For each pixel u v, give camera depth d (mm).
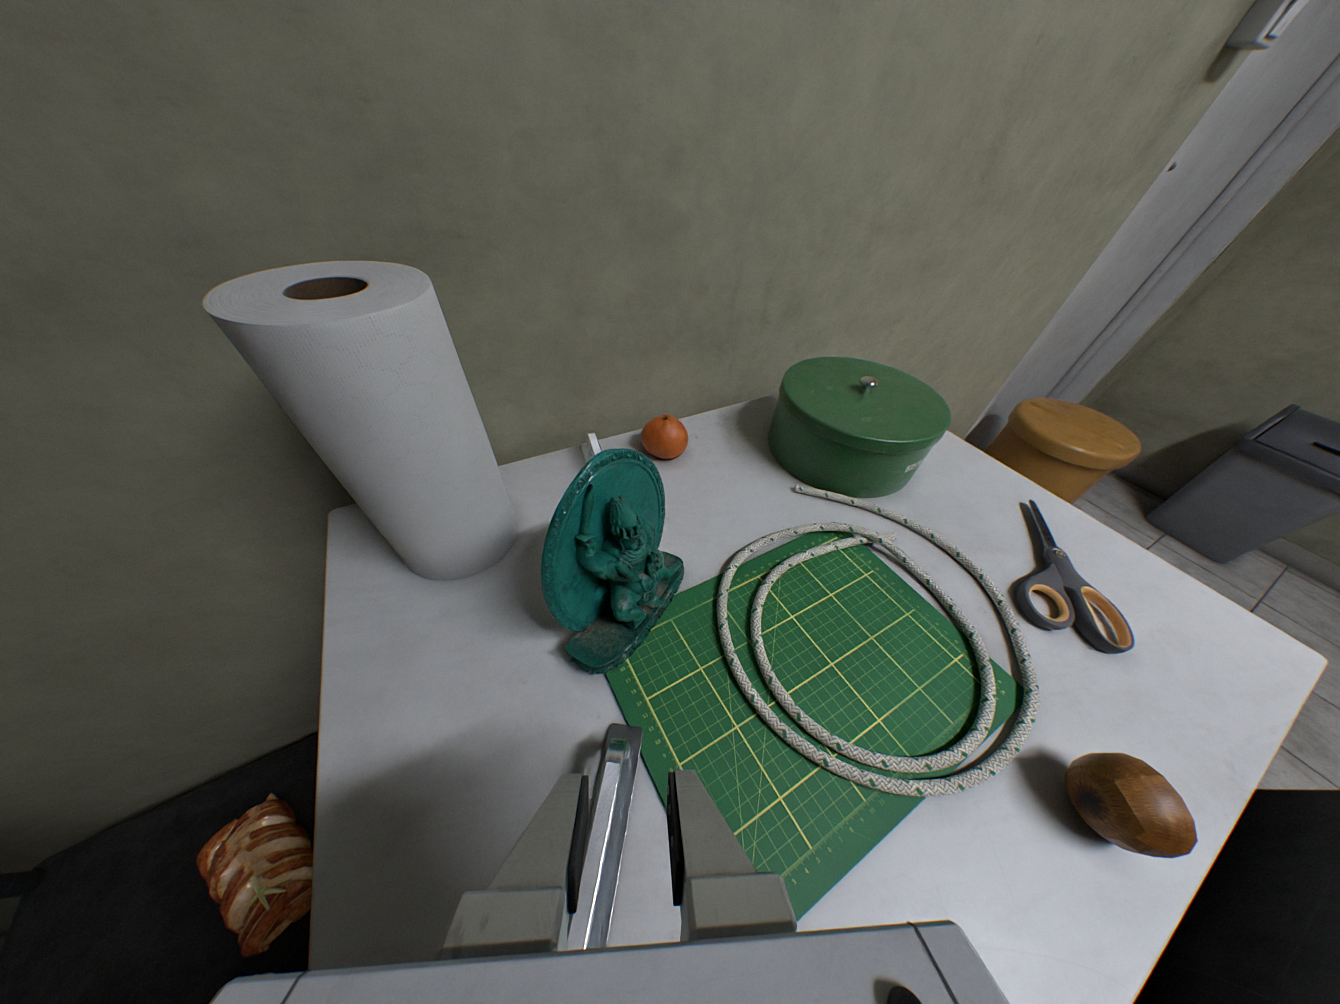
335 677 298
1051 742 296
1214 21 576
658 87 326
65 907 397
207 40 220
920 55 409
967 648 341
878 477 444
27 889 400
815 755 270
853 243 530
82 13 200
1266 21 584
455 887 224
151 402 306
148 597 401
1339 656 1205
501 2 259
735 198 416
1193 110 693
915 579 393
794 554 402
